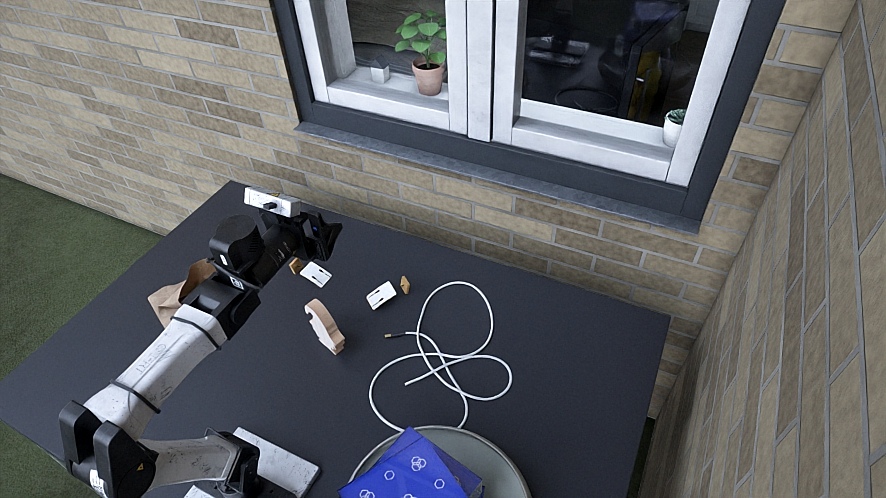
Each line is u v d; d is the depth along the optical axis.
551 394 1.152
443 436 1.047
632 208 1.331
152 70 1.801
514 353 1.228
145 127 2.052
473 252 1.702
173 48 1.682
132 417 0.670
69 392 1.198
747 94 1.054
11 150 2.762
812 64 0.956
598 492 1.007
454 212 1.620
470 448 1.036
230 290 0.794
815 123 0.903
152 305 1.360
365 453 1.078
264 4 1.411
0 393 1.201
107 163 2.381
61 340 1.300
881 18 0.704
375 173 1.658
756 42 0.987
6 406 1.177
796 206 0.866
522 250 1.601
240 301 0.789
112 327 1.322
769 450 0.635
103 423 0.645
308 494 1.025
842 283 0.572
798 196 0.872
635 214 1.315
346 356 1.239
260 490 1.000
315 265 1.412
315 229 0.891
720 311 1.270
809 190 0.817
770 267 0.916
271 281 1.409
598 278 1.541
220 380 1.207
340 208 1.851
